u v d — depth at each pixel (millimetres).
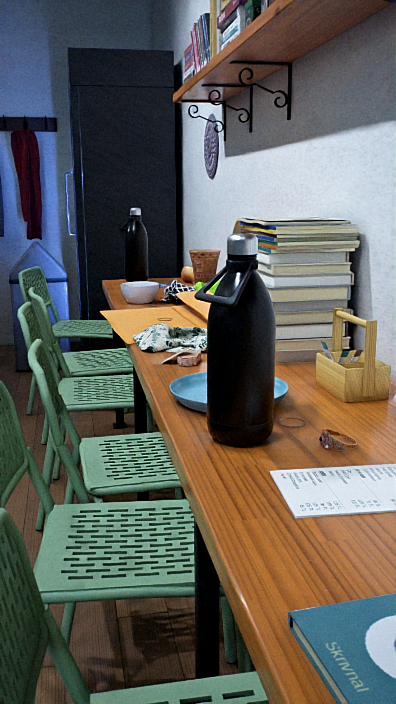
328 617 638
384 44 1470
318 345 1654
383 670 567
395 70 1428
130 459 1856
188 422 1239
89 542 1422
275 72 2217
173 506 1570
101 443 1967
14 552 909
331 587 718
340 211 1752
